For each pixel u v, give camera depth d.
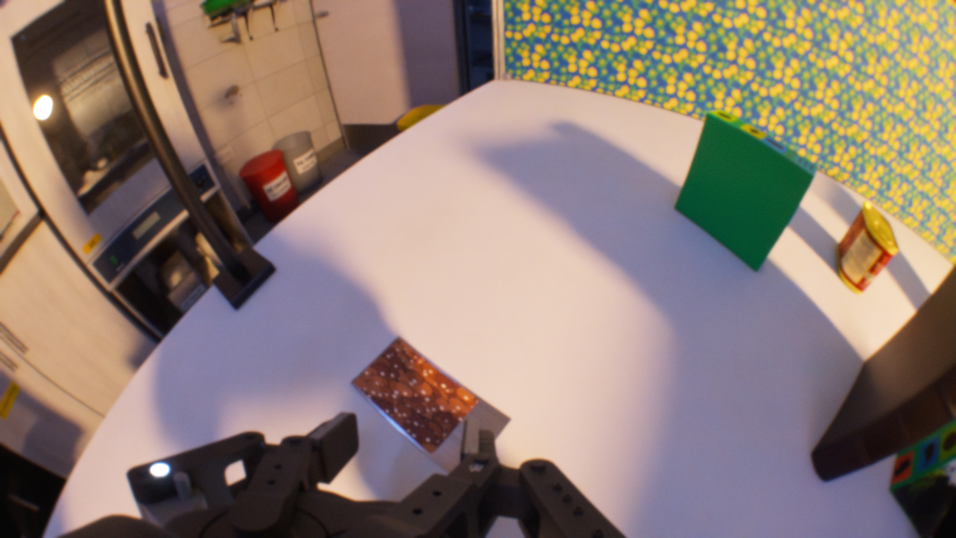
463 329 0.221
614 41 0.511
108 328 0.568
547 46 0.588
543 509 0.061
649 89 0.541
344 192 0.360
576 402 0.176
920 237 0.225
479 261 0.267
